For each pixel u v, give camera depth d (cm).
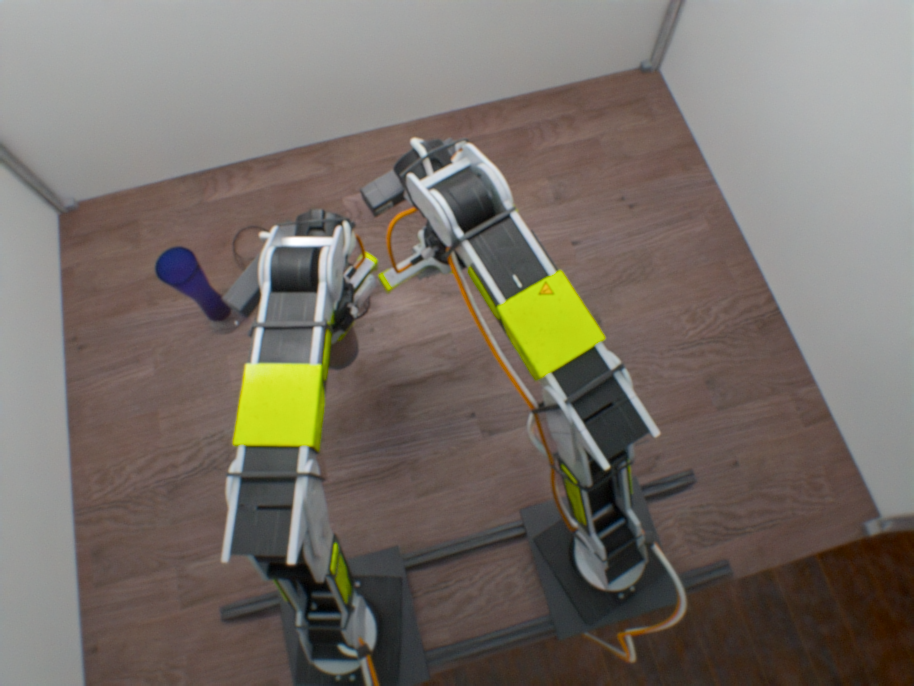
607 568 82.7
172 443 102.8
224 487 100.1
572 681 158.3
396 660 87.1
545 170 120.6
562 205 117.7
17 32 86.0
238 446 55.4
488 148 122.6
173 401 105.4
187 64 98.9
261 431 55.1
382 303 111.2
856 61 78.7
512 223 59.4
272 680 90.0
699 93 116.7
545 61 120.4
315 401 56.1
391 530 97.3
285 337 59.1
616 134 123.3
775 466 99.8
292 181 120.7
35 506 90.4
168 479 100.7
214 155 119.2
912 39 69.9
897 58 72.6
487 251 58.6
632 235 115.2
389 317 110.2
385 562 93.2
